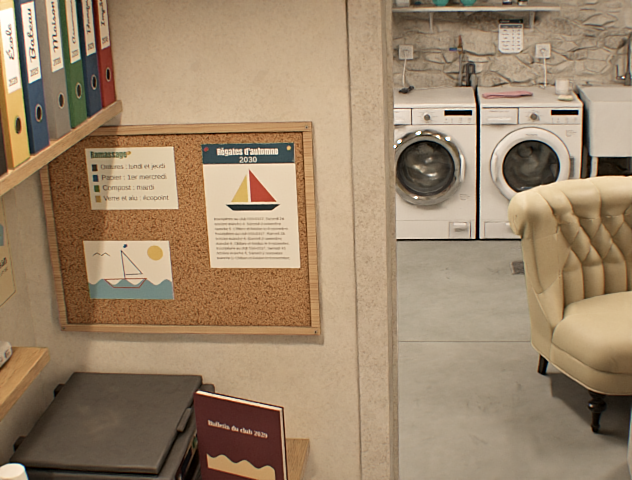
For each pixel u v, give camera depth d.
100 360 2.485
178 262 2.361
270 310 2.375
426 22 6.298
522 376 4.373
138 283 2.389
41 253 2.408
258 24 2.176
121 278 2.390
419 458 3.765
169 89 2.244
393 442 2.675
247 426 2.101
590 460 3.680
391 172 2.447
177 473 2.068
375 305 2.344
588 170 6.488
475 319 4.991
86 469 2.048
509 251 5.917
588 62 6.265
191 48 2.209
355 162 2.239
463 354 4.615
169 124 2.261
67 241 2.375
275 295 2.361
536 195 4.079
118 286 2.398
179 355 2.456
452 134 5.918
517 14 6.219
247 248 2.330
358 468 2.505
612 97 6.197
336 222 2.303
